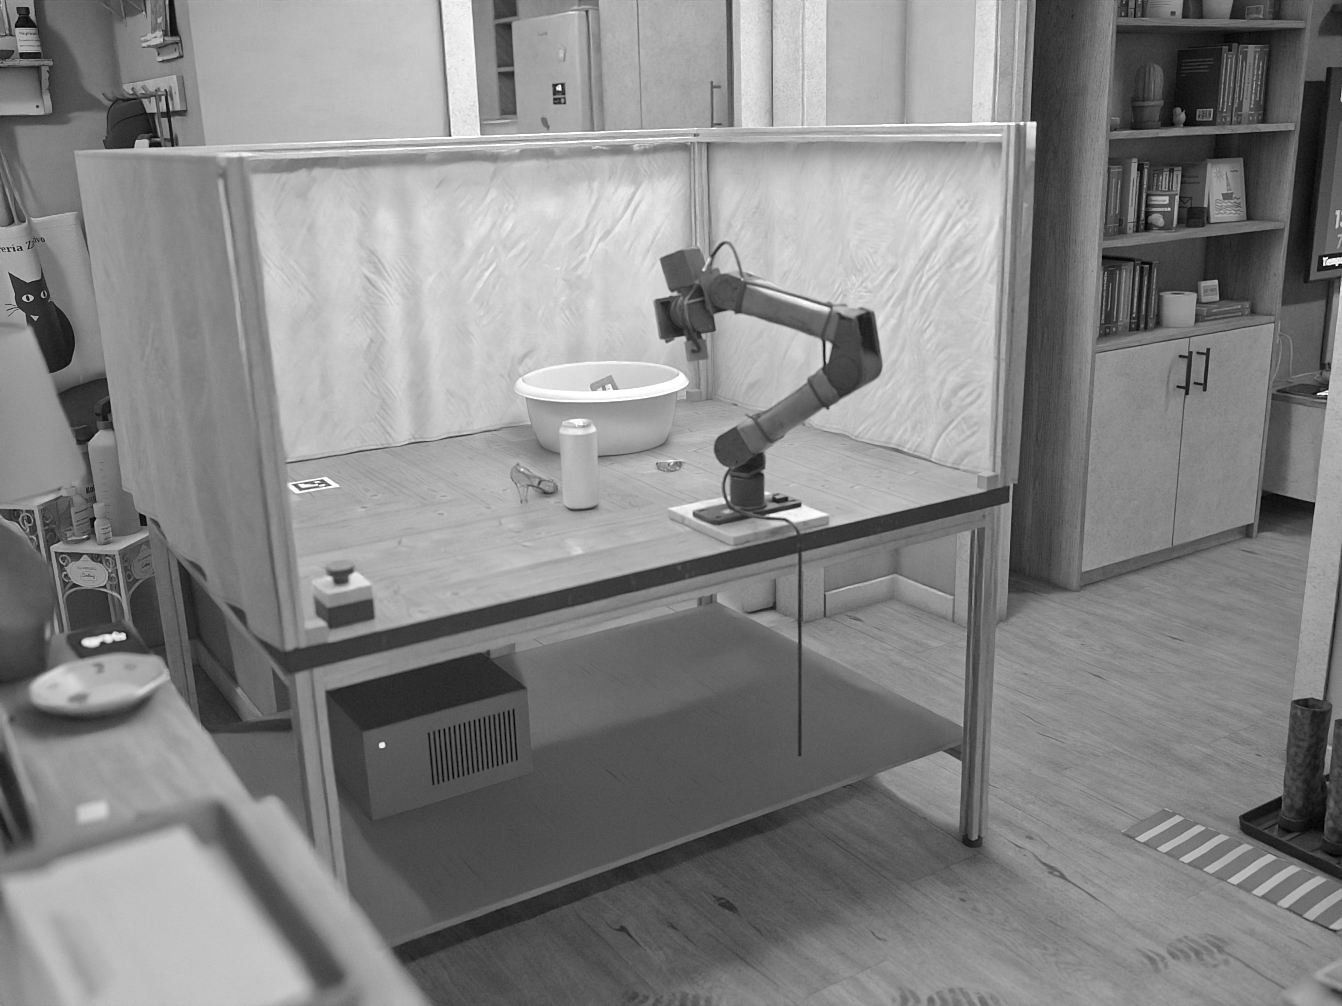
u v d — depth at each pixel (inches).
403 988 29.28
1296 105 161.03
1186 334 159.67
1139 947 92.09
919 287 101.96
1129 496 160.82
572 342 121.92
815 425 116.22
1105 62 142.29
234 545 75.14
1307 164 184.00
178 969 28.73
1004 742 122.37
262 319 65.43
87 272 129.33
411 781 94.73
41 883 31.98
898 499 94.15
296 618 70.00
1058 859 103.14
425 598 77.37
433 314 113.73
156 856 33.29
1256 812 107.42
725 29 182.29
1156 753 119.43
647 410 107.87
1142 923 94.77
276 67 107.58
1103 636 146.03
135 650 65.67
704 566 83.60
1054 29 147.19
